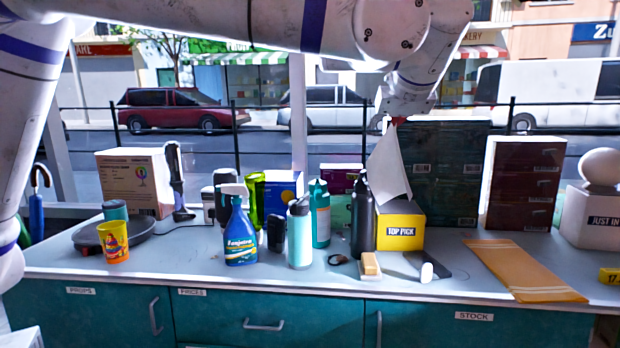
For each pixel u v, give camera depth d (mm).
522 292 864
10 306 1083
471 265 1012
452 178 1243
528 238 1192
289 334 978
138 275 981
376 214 1108
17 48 516
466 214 1273
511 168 1197
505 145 1179
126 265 1041
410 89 629
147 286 997
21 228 1557
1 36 502
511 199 1226
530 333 881
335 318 944
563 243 1151
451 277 948
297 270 995
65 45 579
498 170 1205
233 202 983
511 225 1251
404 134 1219
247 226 1007
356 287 904
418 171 1249
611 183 1051
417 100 657
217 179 1068
